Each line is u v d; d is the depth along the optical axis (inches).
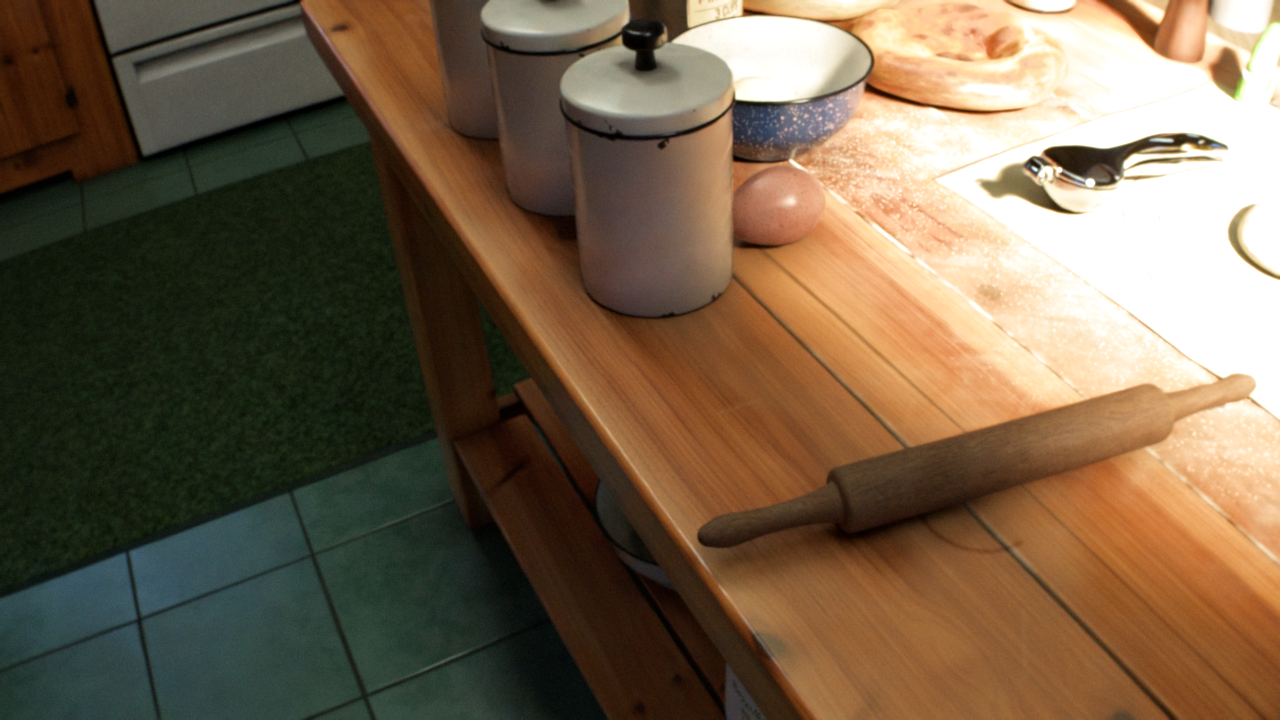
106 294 94.57
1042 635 21.20
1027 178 34.84
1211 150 33.91
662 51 28.24
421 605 66.37
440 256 57.93
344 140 115.04
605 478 27.53
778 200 30.80
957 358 28.06
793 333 29.30
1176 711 19.50
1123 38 43.80
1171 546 22.71
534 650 63.44
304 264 96.22
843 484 22.88
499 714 60.06
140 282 95.72
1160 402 24.23
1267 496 23.57
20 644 64.20
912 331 29.01
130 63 107.29
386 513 72.54
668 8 39.39
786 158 35.74
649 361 28.57
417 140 38.90
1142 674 20.25
